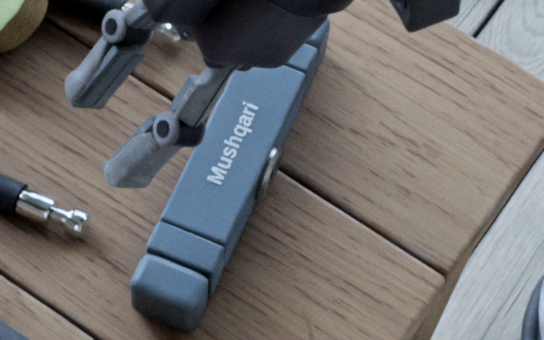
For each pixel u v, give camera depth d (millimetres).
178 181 648
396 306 663
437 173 692
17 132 688
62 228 670
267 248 671
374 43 719
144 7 502
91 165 683
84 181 680
